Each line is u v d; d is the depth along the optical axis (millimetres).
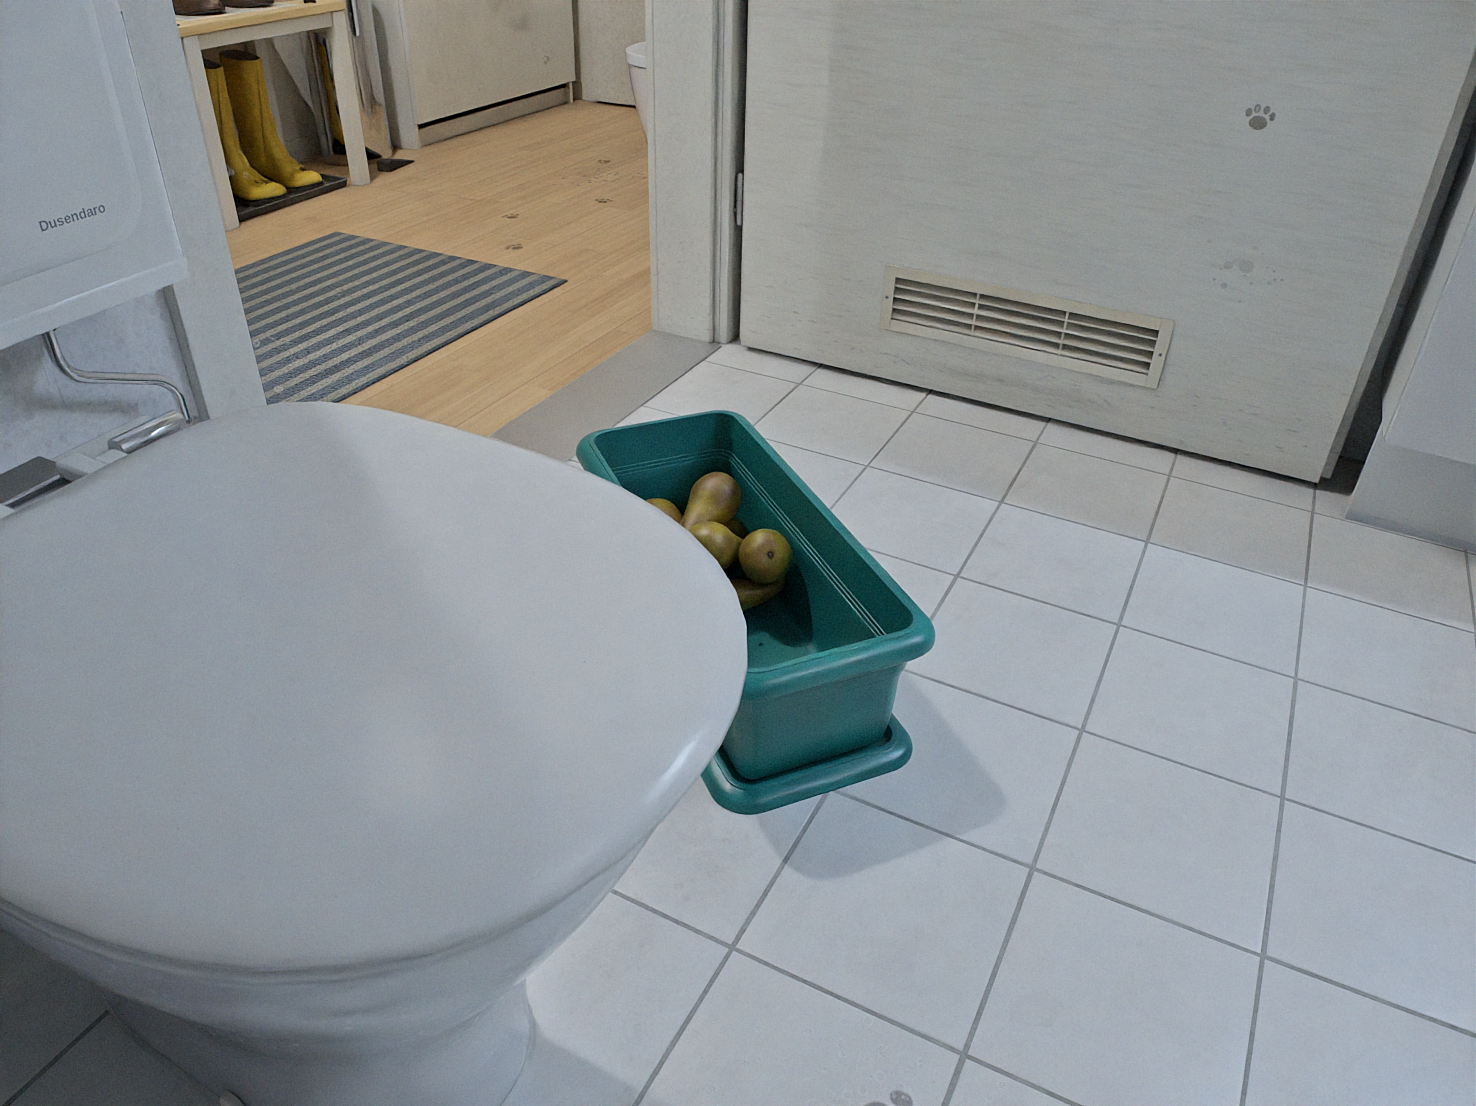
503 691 449
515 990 689
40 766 407
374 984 398
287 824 387
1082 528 1404
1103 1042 795
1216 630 1226
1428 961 854
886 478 1503
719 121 1670
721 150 1695
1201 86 1314
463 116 3179
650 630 488
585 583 515
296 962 354
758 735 957
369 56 2758
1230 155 1339
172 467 599
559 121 3358
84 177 655
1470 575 1333
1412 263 1410
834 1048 790
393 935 359
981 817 984
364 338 1870
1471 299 1180
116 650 463
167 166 837
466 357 1819
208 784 401
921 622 962
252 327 1907
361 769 410
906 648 939
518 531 551
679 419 1283
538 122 3342
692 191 1743
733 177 1725
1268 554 1362
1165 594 1284
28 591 498
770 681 895
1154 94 1345
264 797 396
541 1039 790
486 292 2066
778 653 1163
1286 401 1461
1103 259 1485
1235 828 975
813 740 994
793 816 981
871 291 1684
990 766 1039
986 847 955
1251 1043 795
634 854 477
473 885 372
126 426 684
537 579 516
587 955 853
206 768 407
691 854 942
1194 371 1503
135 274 711
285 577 512
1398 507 1400
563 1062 775
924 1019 811
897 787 1014
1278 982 839
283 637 474
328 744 420
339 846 380
